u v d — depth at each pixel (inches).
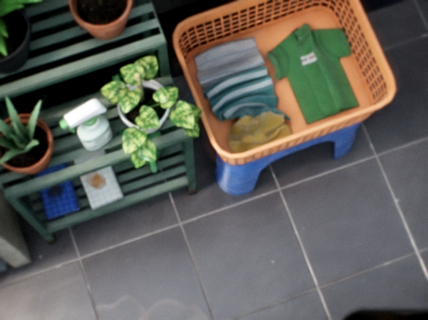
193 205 99.10
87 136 74.29
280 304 96.19
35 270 97.16
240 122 87.40
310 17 92.14
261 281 96.85
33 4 80.03
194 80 90.28
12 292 96.52
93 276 96.99
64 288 96.63
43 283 96.78
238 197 99.35
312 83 89.78
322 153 100.71
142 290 96.59
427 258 97.52
